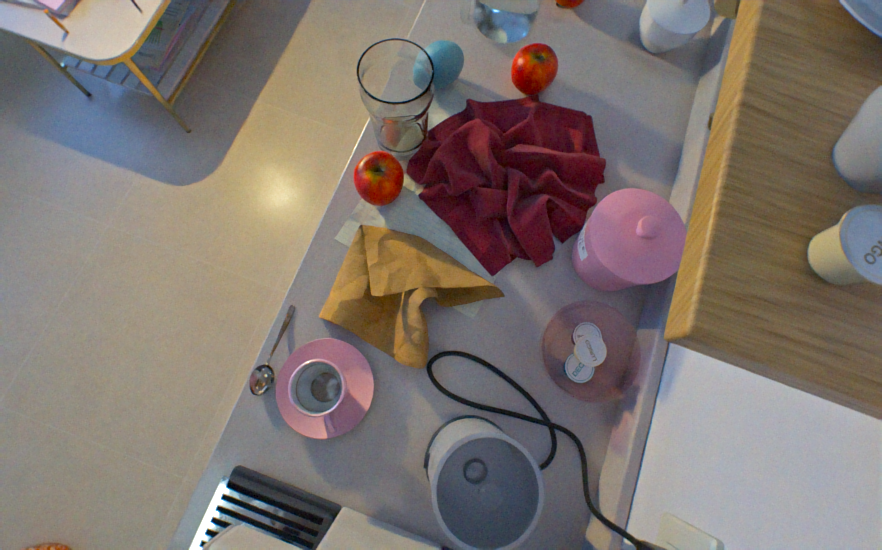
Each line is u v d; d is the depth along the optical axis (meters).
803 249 0.218
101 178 1.531
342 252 0.598
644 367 0.531
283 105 1.633
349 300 0.557
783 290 0.212
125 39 1.191
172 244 1.485
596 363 0.519
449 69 0.621
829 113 0.238
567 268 0.607
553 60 0.623
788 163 0.229
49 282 1.436
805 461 0.298
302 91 1.651
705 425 0.411
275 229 1.514
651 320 0.557
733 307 0.209
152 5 1.222
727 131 0.236
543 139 0.651
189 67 1.498
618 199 0.519
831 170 0.229
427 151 0.615
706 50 0.703
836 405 0.291
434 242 0.606
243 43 1.691
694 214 0.240
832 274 0.203
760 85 0.240
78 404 1.350
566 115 0.661
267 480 0.506
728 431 0.379
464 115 0.656
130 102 1.608
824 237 0.205
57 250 1.463
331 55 1.695
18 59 1.631
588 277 0.574
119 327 1.411
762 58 0.245
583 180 0.630
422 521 0.522
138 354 1.393
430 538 0.518
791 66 0.245
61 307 1.418
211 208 1.522
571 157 0.612
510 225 0.589
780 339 0.206
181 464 1.321
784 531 0.295
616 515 0.478
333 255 0.596
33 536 1.260
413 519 0.522
